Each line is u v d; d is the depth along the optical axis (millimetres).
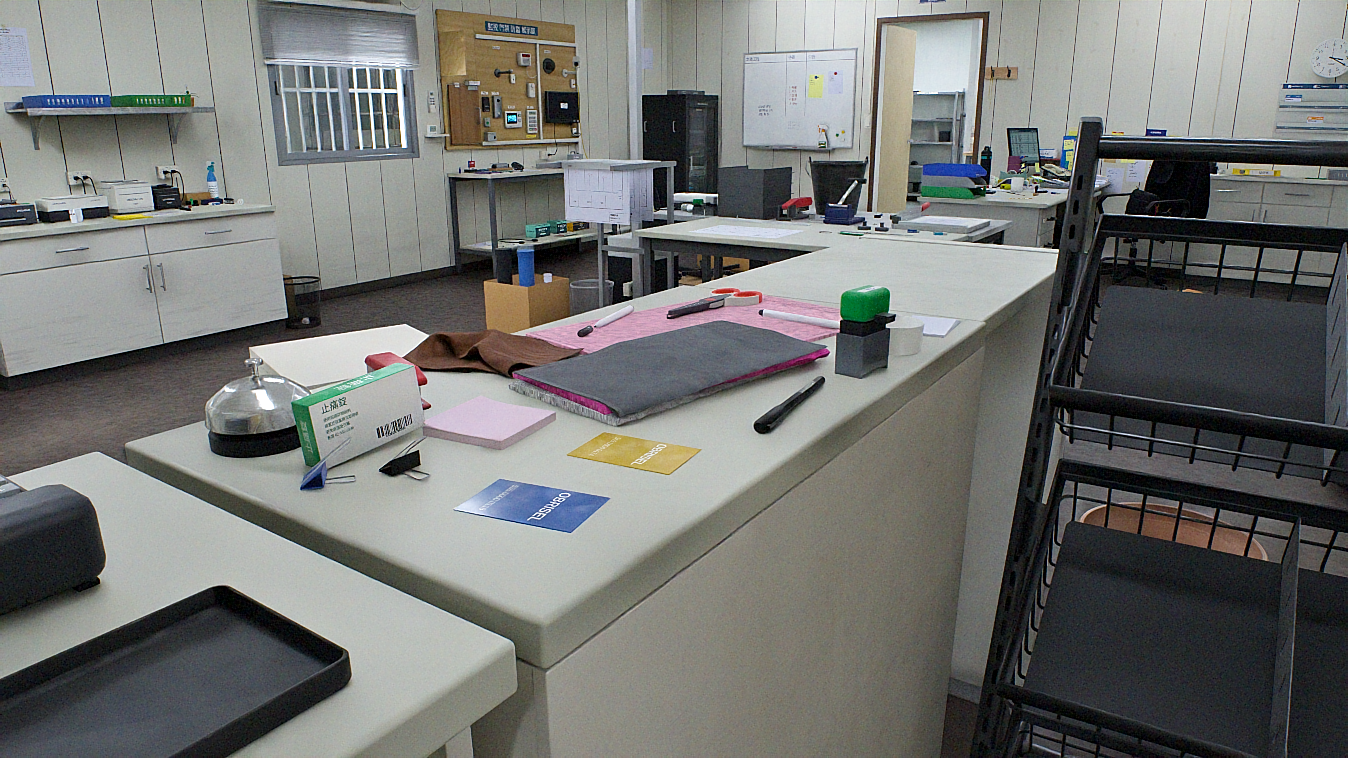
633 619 500
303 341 2490
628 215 4116
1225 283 6517
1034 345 1685
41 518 428
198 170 5284
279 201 5766
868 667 888
